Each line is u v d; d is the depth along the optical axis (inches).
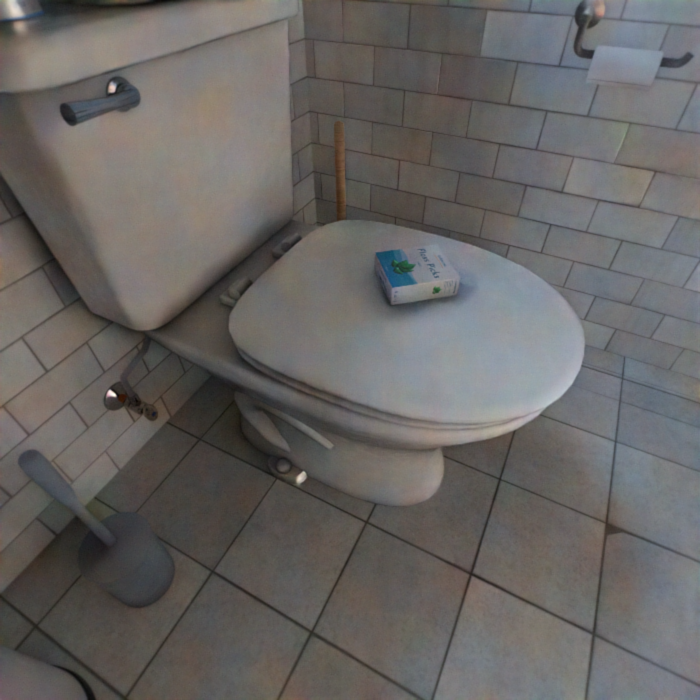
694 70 28.91
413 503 33.35
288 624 28.29
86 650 27.29
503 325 22.32
